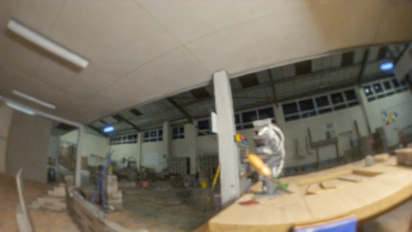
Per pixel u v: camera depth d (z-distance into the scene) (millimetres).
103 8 886
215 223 420
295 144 7751
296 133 7909
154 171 8159
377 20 682
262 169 396
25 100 2066
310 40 1304
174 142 11916
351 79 6457
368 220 222
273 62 1752
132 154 13992
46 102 2311
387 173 299
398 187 147
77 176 3472
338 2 739
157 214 2407
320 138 7068
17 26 525
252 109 9836
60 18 798
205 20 1174
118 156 15118
